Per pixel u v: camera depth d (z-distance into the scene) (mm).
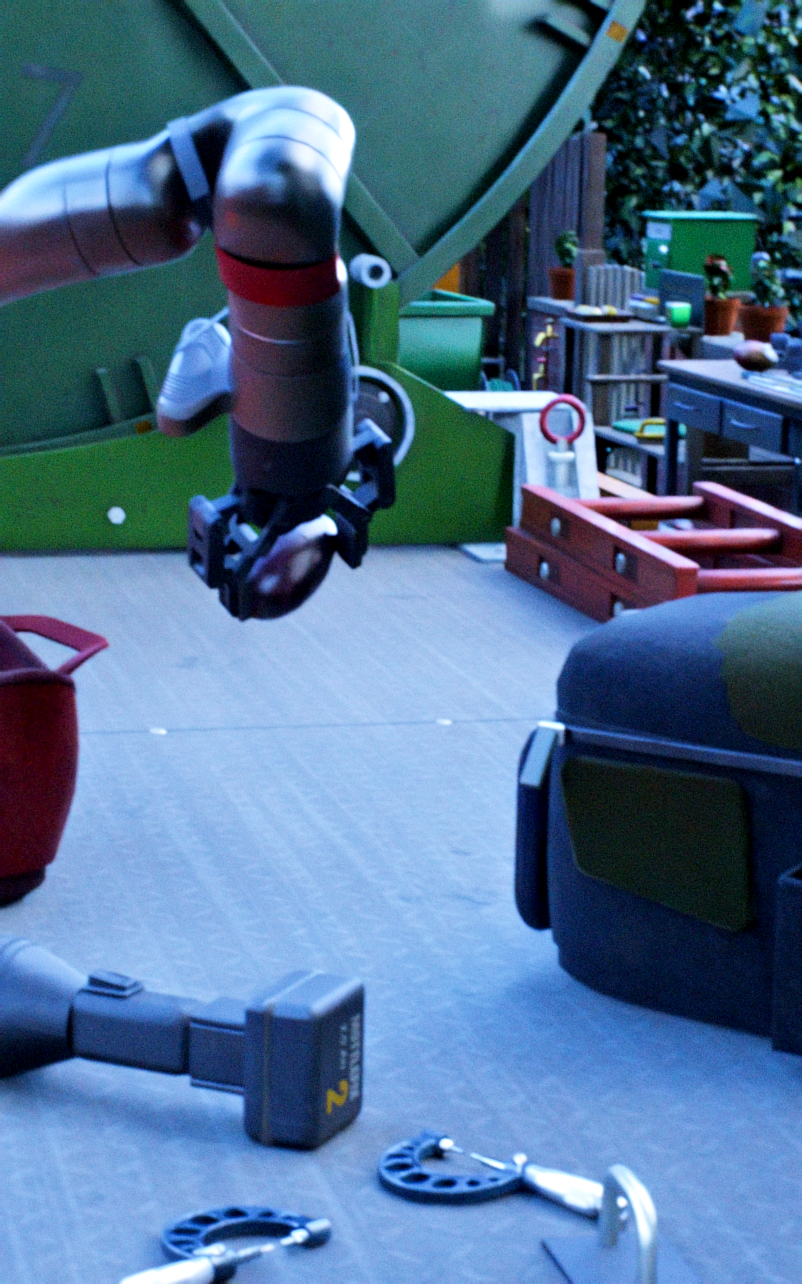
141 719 2855
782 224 14245
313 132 1531
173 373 1662
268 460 1664
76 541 3867
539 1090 1792
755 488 10580
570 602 3563
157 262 1577
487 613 3508
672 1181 1644
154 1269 1505
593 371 12585
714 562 3768
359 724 2853
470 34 3973
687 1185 1639
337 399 1644
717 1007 1909
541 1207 1601
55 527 3856
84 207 1557
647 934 1922
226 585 1744
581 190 13450
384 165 3978
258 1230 1551
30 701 2131
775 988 1826
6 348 3898
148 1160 1659
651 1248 1470
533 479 3944
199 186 1552
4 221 1581
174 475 3882
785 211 9105
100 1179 1628
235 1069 1703
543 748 1920
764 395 8358
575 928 1970
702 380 8883
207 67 3894
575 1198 1587
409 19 3948
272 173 1503
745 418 8558
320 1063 1666
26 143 3854
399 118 3971
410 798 2548
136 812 2477
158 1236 1548
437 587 3694
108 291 3917
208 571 1712
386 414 3903
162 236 1555
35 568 3774
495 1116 1744
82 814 2466
